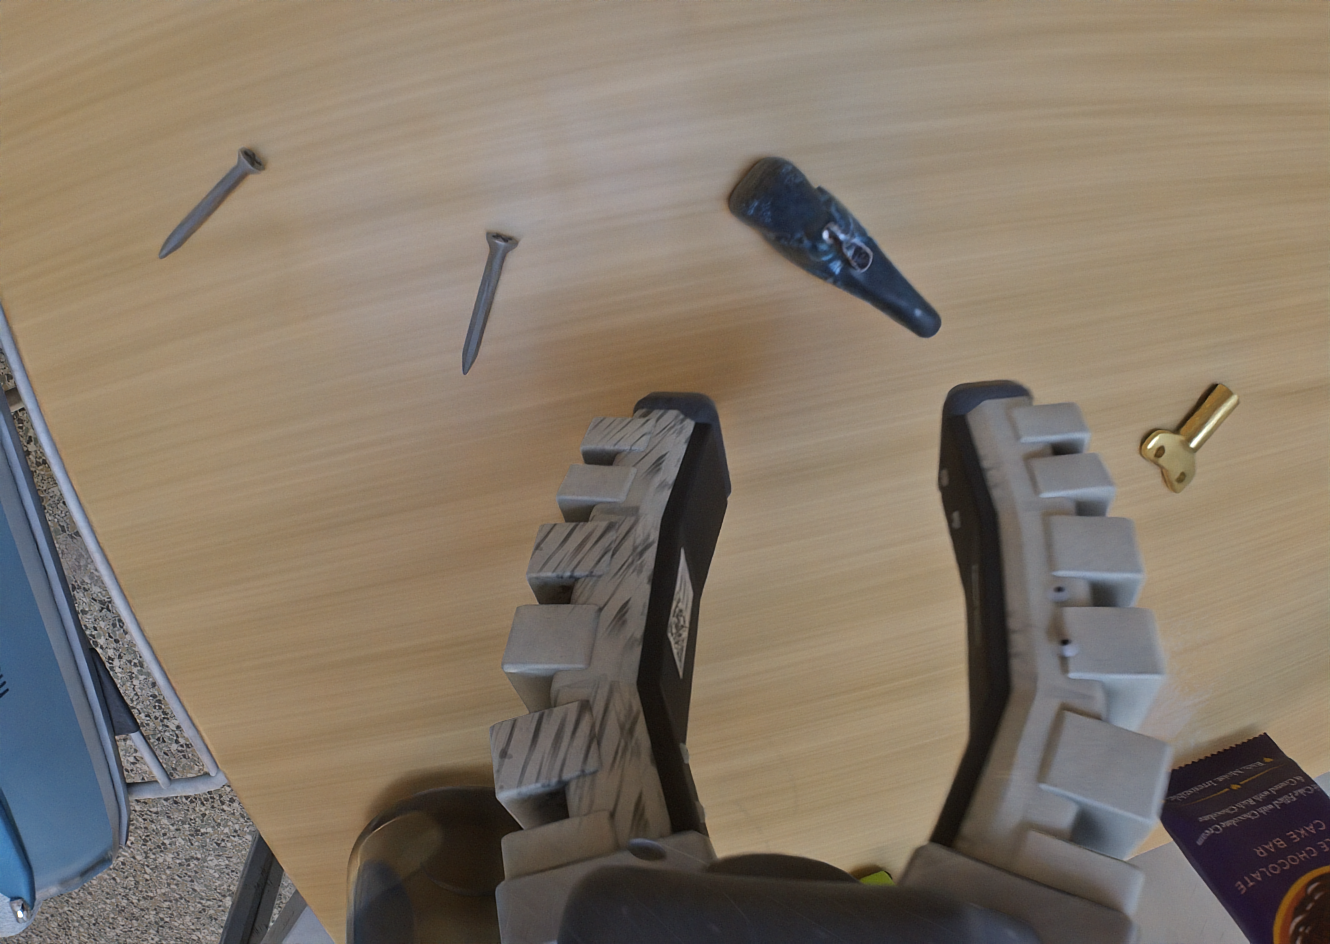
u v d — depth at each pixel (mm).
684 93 175
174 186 166
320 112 165
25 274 167
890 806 280
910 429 218
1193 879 1113
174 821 1382
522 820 88
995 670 84
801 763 264
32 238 164
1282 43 183
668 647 98
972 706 96
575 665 93
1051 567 90
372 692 229
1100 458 100
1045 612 86
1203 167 197
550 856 77
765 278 195
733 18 169
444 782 247
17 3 140
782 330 202
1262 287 215
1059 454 107
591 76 171
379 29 160
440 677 230
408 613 220
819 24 172
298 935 431
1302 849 239
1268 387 230
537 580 105
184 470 194
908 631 247
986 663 86
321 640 220
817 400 211
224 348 183
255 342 184
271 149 166
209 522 201
